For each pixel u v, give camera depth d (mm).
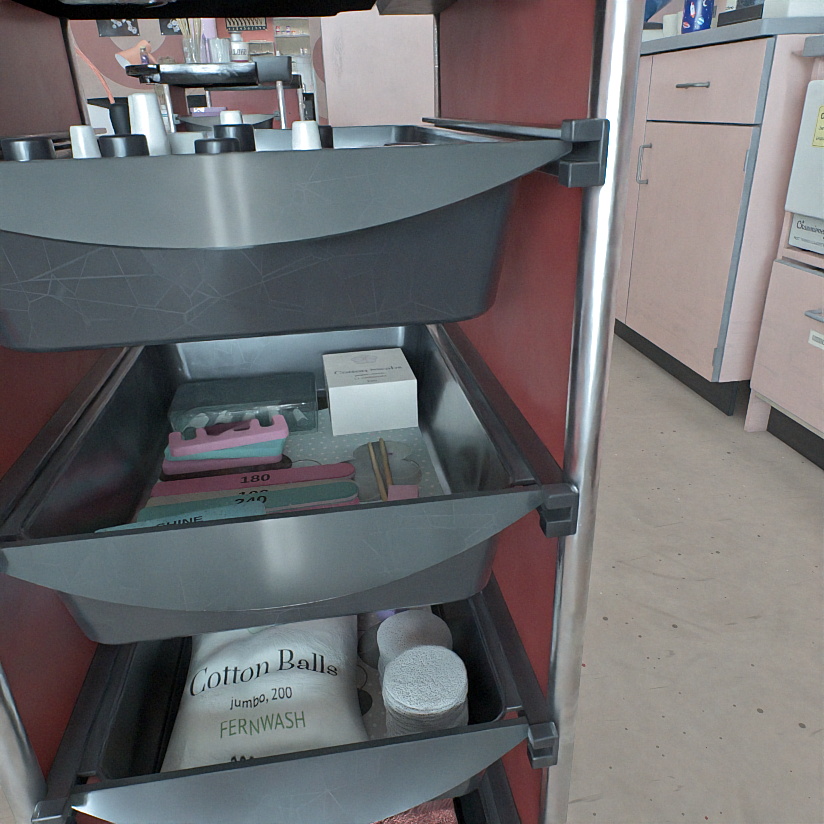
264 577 317
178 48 6614
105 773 400
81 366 496
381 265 294
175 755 450
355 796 391
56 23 508
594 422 320
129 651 479
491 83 421
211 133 565
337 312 302
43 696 388
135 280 280
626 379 1986
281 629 518
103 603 340
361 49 3856
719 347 1651
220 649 512
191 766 443
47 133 432
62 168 248
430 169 264
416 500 338
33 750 365
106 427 459
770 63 1395
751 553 1218
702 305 1694
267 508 461
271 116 1923
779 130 1453
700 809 784
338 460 538
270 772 390
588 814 782
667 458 1546
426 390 597
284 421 552
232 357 642
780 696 927
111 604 342
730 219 1549
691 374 1896
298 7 554
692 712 907
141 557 315
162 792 382
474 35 451
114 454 462
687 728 885
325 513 329
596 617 1079
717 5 2171
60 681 412
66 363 467
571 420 325
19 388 393
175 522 374
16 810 363
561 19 301
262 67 1864
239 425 547
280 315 299
